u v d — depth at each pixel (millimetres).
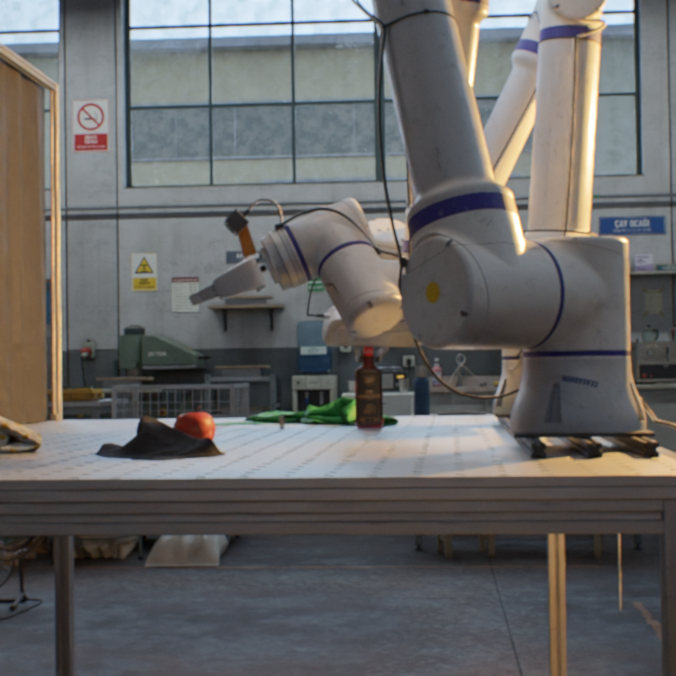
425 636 5216
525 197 10304
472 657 4827
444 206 1890
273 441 2330
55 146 3505
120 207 10532
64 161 10633
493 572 6811
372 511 1548
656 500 1522
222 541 7509
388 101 10588
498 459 1799
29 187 3384
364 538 8246
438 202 1895
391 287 2132
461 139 1934
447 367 10376
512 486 1525
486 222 1879
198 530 1564
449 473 1574
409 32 1983
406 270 1941
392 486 1536
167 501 1559
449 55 1976
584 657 4800
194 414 2154
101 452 2027
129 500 1562
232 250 10519
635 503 1524
